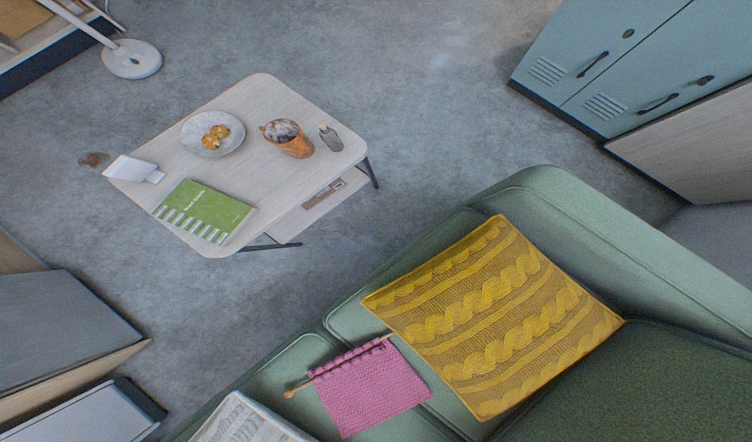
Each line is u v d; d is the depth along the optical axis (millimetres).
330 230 902
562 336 336
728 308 294
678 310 337
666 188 912
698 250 713
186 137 497
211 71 997
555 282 358
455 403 424
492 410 345
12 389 534
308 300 865
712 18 492
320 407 419
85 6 926
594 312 359
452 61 1007
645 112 692
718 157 678
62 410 651
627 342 373
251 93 526
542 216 353
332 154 506
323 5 1045
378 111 973
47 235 897
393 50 1013
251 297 867
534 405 406
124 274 877
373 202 918
